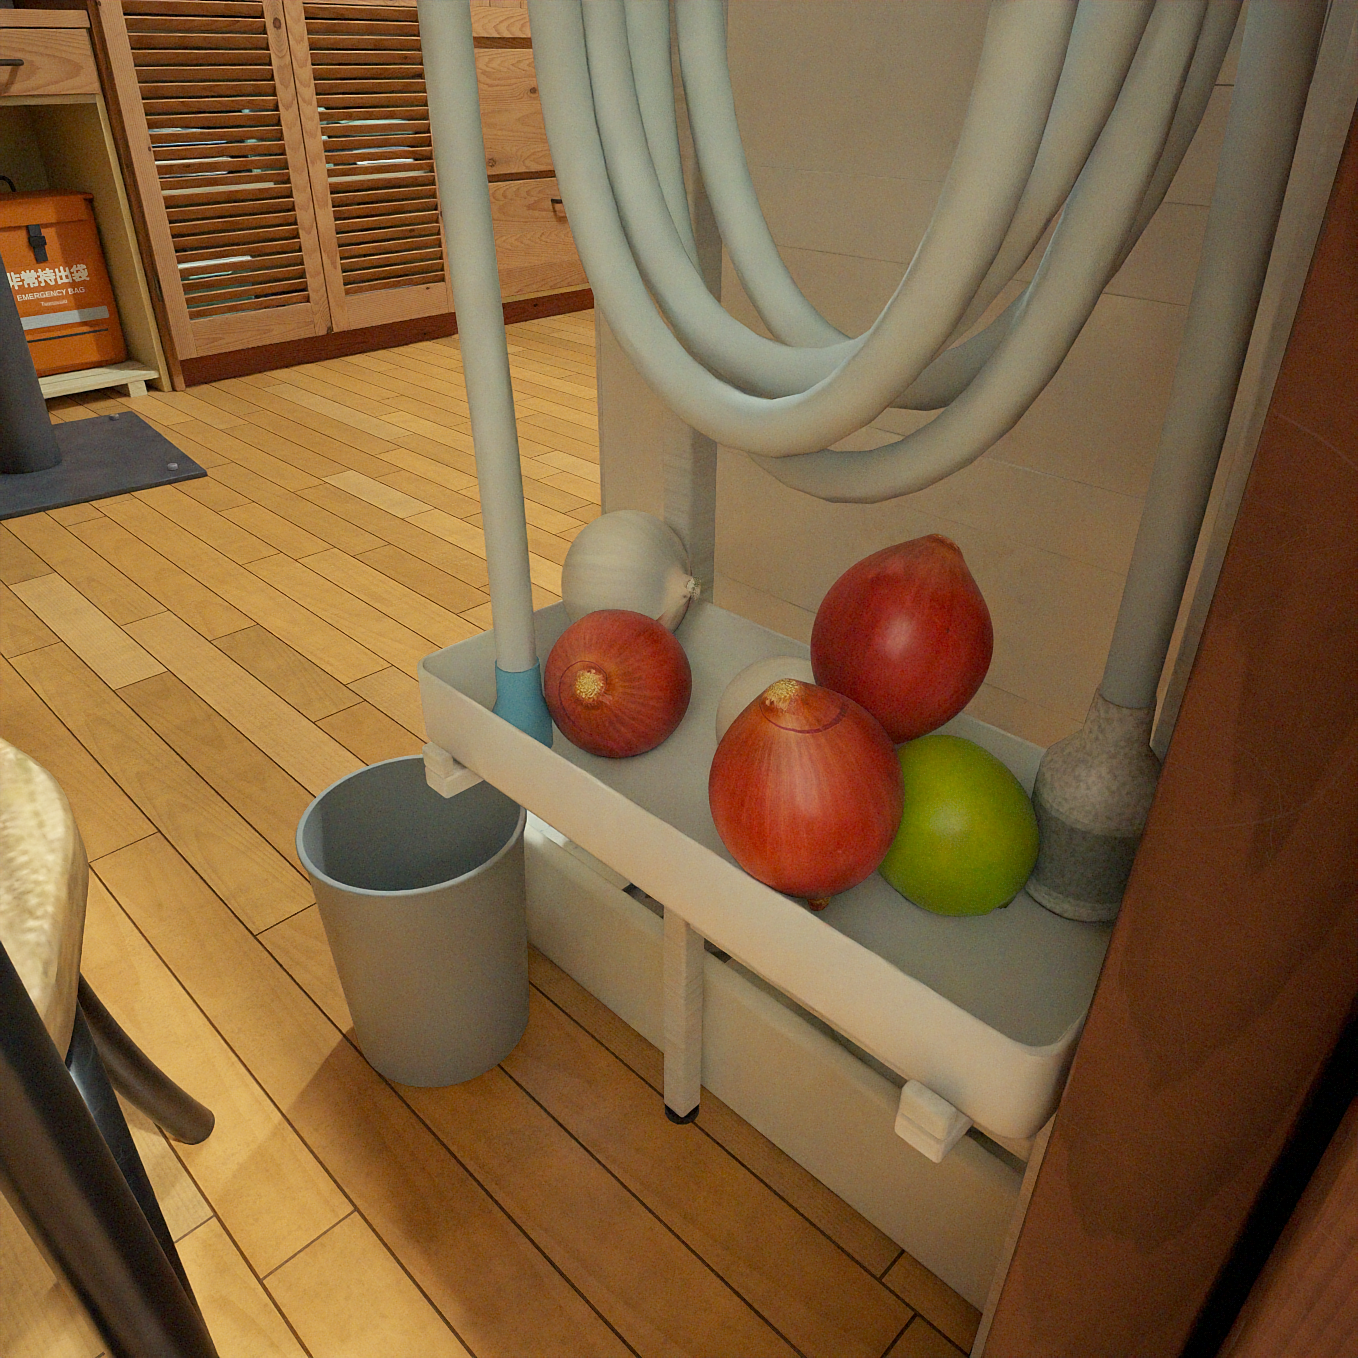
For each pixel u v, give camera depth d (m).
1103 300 0.587
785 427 0.324
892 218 0.659
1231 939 0.232
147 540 1.792
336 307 2.790
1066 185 0.260
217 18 2.337
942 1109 0.326
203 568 1.694
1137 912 0.247
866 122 0.649
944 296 0.267
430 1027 0.796
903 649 0.382
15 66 2.125
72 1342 0.666
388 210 2.807
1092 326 0.597
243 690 1.366
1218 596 0.207
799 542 0.818
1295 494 0.190
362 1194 0.758
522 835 0.796
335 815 0.827
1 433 2.003
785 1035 0.727
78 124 2.382
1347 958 0.214
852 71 0.643
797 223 0.710
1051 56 0.230
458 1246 0.725
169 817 1.136
